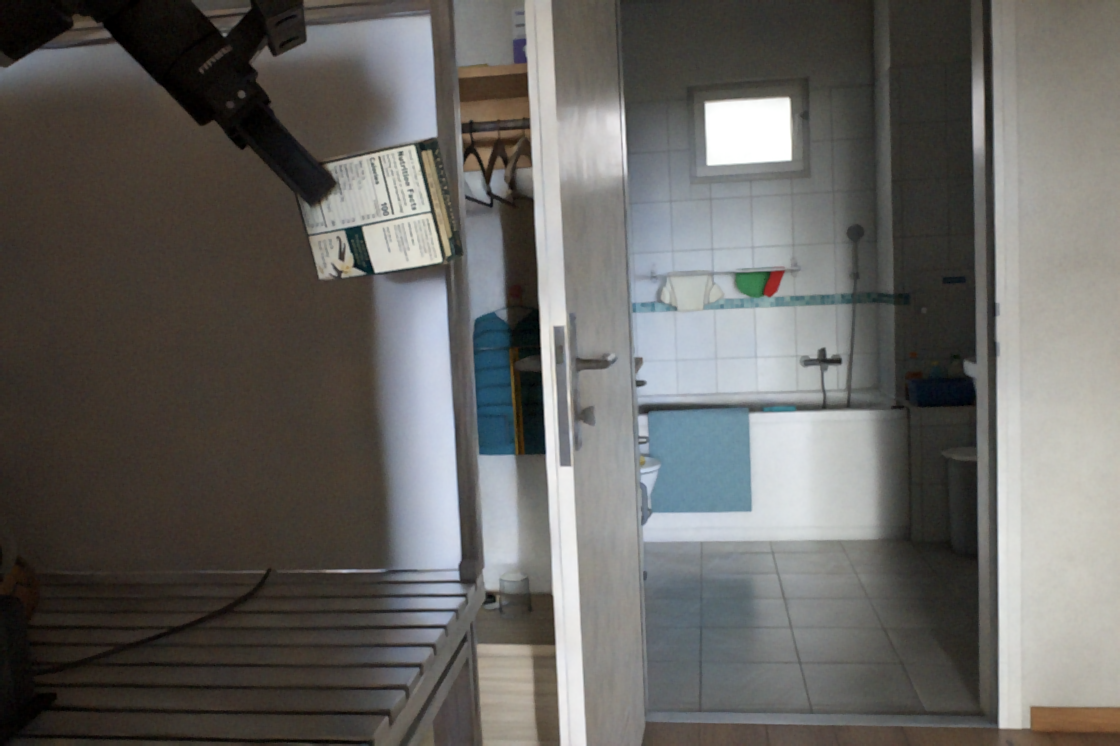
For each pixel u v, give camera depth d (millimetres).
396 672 777
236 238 1051
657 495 4332
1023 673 2465
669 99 4918
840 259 4864
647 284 5017
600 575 1882
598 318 1965
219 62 673
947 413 4132
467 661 1006
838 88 4794
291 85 1029
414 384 1041
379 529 1060
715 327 4986
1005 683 2470
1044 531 2427
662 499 4331
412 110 1016
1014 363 2399
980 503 2541
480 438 2517
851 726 2537
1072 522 2415
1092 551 2414
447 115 997
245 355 1061
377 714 710
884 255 4616
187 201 1054
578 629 1640
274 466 1068
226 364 1065
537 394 2515
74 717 718
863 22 4756
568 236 1647
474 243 2577
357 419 1052
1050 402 2398
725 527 4327
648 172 4966
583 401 1747
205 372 1069
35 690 772
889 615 3334
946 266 4383
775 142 4942
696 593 3666
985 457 2480
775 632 3229
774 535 4330
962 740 2431
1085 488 2404
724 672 2924
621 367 2315
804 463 4250
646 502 3239
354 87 1021
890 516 4215
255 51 696
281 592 1000
